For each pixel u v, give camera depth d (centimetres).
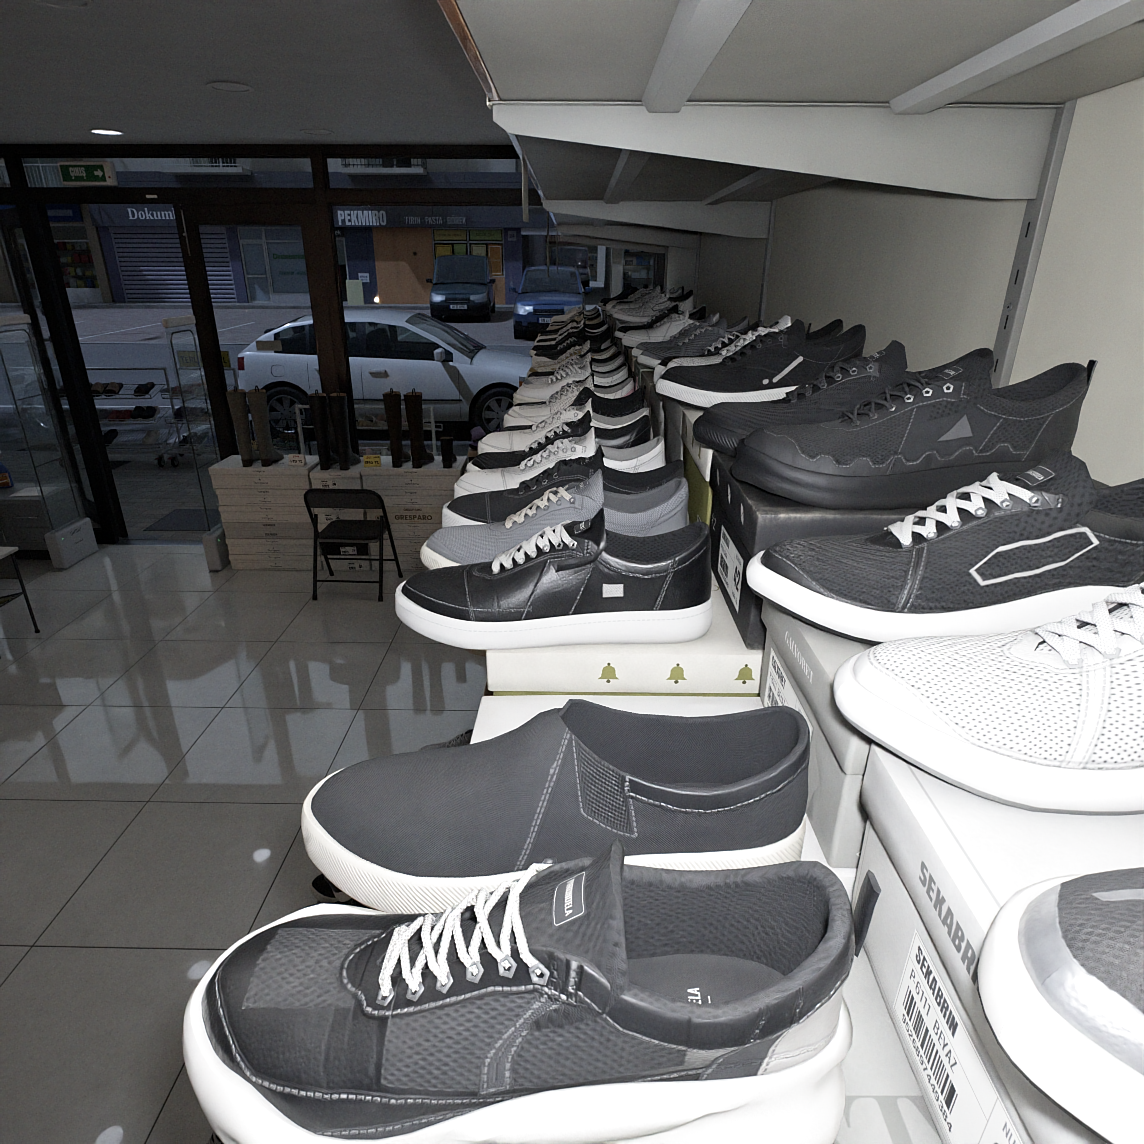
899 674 32.0
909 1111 29.2
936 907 27.9
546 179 144.2
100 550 483.4
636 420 103.6
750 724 40.7
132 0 181.2
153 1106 164.2
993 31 52.2
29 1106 163.9
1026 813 29.8
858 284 132.1
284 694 322.8
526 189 133.4
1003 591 42.0
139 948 202.4
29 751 283.7
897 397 57.0
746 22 50.9
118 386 671.3
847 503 55.9
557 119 76.7
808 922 27.3
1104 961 18.1
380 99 289.5
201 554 477.8
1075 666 30.4
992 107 75.3
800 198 167.0
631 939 29.6
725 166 123.8
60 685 328.4
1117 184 68.7
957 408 54.6
